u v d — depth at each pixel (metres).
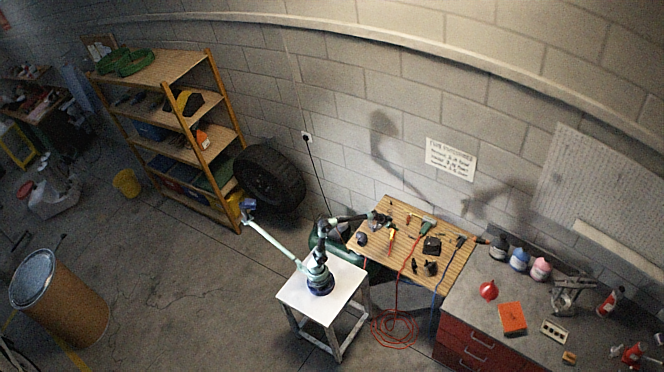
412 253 2.581
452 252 2.548
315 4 1.670
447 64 1.617
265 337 3.383
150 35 2.510
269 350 3.333
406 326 3.257
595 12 0.950
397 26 1.569
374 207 3.026
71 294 3.125
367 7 1.548
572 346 2.099
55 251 4.203
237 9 1.929
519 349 2.142
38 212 4.323
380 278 3.455
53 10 2.658
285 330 3.384
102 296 3.817
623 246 1.765
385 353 3.194
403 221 2.688
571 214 1.873
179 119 2.550
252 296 3.553
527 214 2.126
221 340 3.428
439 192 2.455
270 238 2.497
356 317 3.345
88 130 4.451
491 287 2.237
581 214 1.824
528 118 1.601
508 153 1.859
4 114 4.707
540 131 1.619
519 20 1.198
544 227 2.117
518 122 1.659
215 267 3.732
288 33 1.946
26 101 4.590
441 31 1.469
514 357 2.250
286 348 3.320
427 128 2.059
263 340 3.375
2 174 5.353
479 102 1.704
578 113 1.397
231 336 3.429
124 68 2.404
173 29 2.341
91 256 4.068
